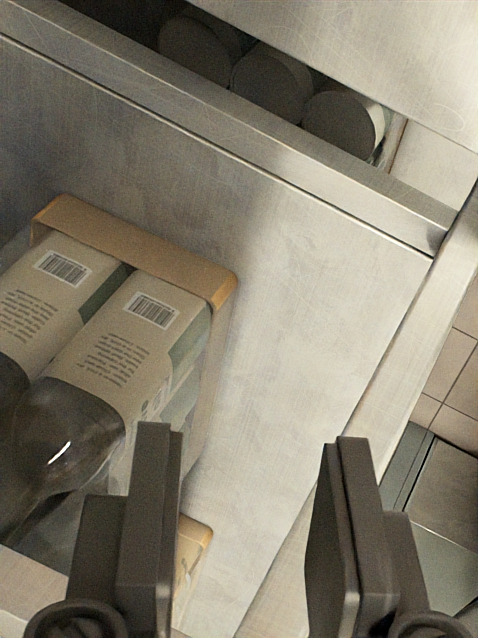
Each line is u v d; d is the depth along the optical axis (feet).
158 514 0.418
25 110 2.053
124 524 0.408
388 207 1.937
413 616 0.408
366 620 0.412
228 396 2.525
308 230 2.042
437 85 1.849
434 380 6.407
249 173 1.984
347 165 1.941
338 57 1.872
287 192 1.988
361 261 2.057
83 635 0.369
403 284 2.065
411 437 6.672
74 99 1.991
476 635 4.568
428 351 1.688
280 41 1.887
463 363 6.214
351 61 1.870
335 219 1.998
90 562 0.422
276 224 2.058
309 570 0.529
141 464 0.444
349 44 1.846
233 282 2.178
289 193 1.988
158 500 0.425
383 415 1.560
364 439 0.498
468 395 6.407
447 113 1.884
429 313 1.749
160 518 0.416
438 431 6.754
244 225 2.089
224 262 2.186
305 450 2.585
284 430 2.552
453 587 6.050
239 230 2.103
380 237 1.995
